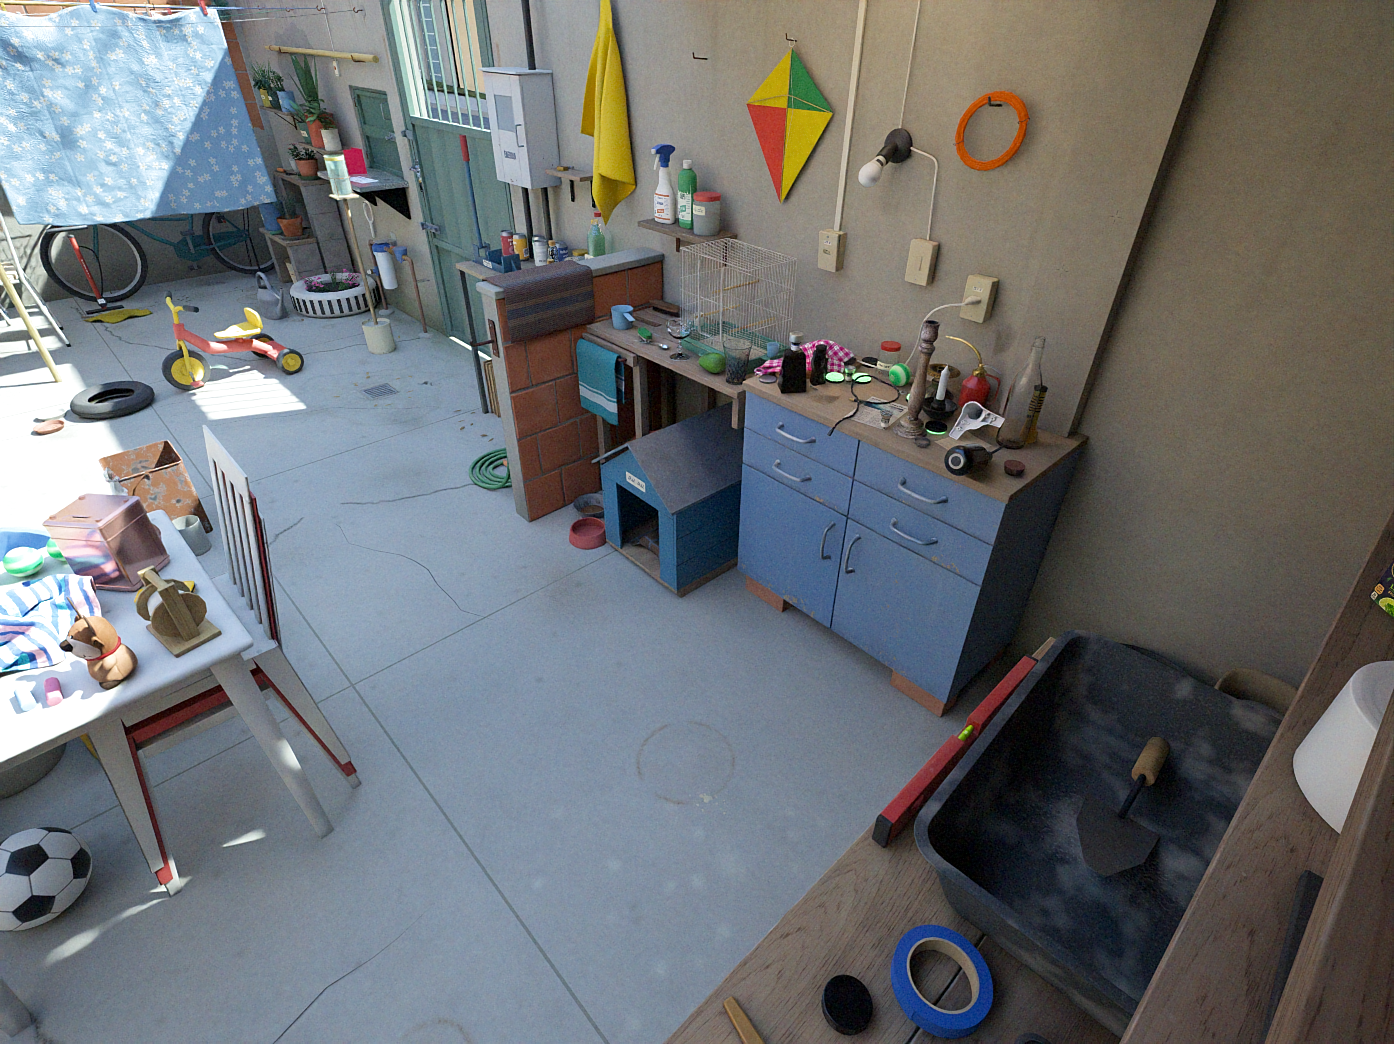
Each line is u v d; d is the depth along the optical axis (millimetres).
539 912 1764
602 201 2971
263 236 6126
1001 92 1812
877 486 2048
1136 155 1623
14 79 3632
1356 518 1639
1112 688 1165
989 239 1996
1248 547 1819
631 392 3201
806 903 942
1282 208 1530
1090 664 1179
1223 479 1802
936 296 2175
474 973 1651
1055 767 1113
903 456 1927
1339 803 624
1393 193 1404
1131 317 1815
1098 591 2158
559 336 2816
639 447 2507
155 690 1439
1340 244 1485
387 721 2235
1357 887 241
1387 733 301
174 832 1927
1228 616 1918
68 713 1371
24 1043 1536
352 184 4333
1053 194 1837
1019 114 1798
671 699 2319
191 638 1519
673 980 1644
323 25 4466
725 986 860
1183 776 1103
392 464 3509
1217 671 1995
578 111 3044
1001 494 1756
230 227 5943
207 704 1686
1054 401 1969
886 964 883
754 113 2376
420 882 1823
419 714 2258
